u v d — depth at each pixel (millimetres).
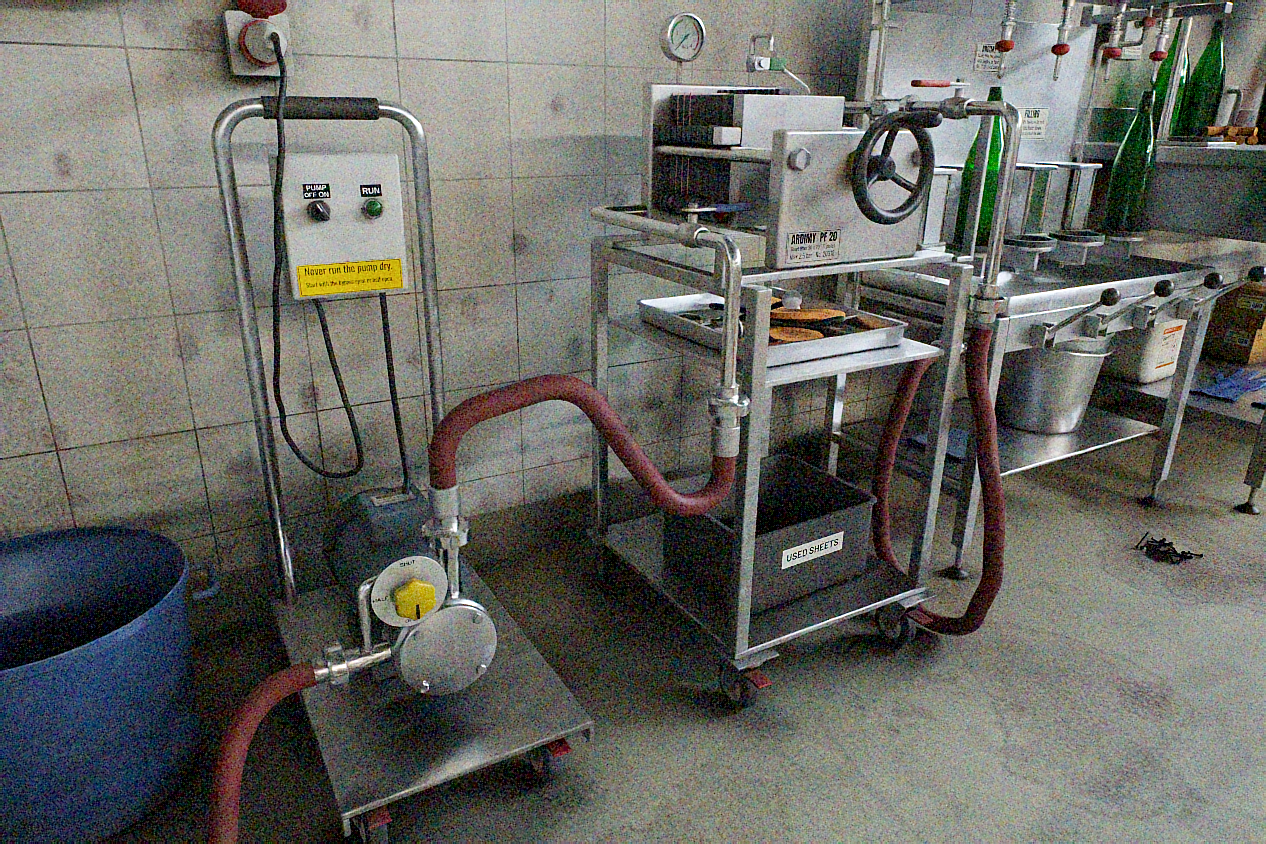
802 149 1146
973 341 1376
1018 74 1998
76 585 1328
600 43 1614
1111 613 1685
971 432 1706
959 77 1908
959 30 1866
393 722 1165
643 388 1911
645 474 1144
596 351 1574
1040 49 2009
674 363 1932
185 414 1450
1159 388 2325
